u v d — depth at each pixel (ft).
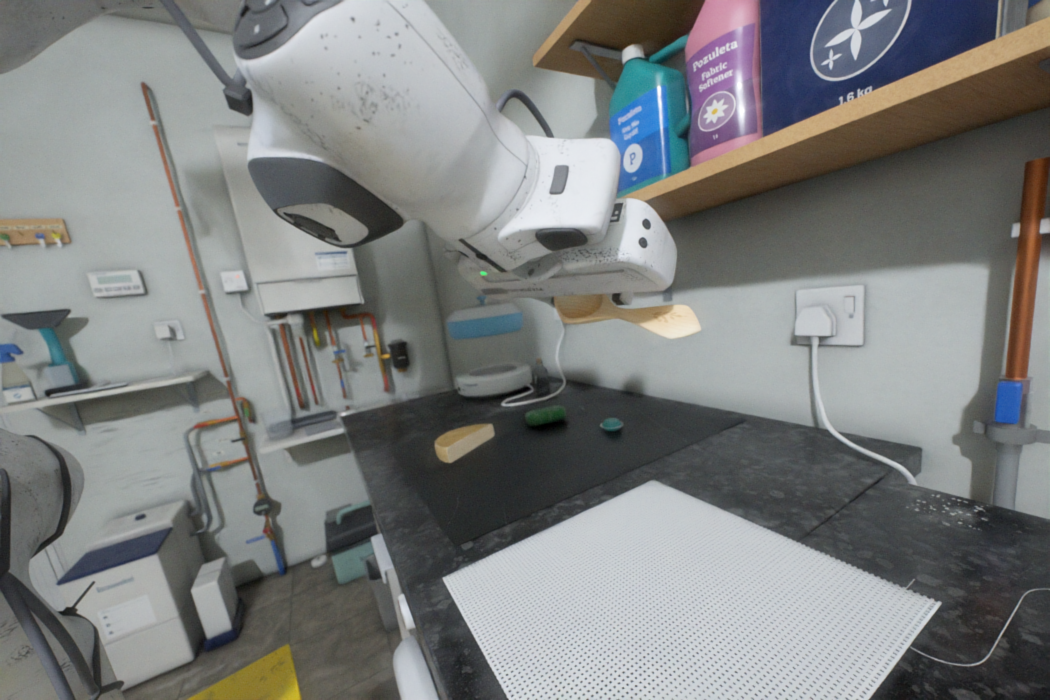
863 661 0.847
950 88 1.005
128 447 5.413
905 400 1.742
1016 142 1.342
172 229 5.415
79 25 0.816
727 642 0.938
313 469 6.570
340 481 6.796
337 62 0.533
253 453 6.133
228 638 5.046
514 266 0.940
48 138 4.782
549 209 0.801
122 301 5.241
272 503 6.326
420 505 1.818
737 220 2.217
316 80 0.545
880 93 1.088
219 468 5.719
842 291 1.835
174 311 5.509
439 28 0.612
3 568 0.796
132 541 4.835
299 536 6.566
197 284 5.603
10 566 0.842
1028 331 1.303
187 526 5.559
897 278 1.681
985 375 1.518
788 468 1.698
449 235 0.847
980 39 1.041
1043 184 1.218
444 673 0.959
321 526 6.717
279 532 6.415
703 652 0.916
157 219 5.331
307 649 4.784
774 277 2.110
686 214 2.428
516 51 3.662
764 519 1.377
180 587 4.919
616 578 1.187
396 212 0.816
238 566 6.183
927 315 1.624
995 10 1.010
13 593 0.796
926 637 0.885
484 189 0.758
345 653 4.650
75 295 5.024
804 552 1.188
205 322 5.688
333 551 6.282
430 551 1.457
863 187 1.715
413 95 0.592
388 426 3.227
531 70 3.529
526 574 1.257
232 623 5.147
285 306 5.356
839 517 1.333
